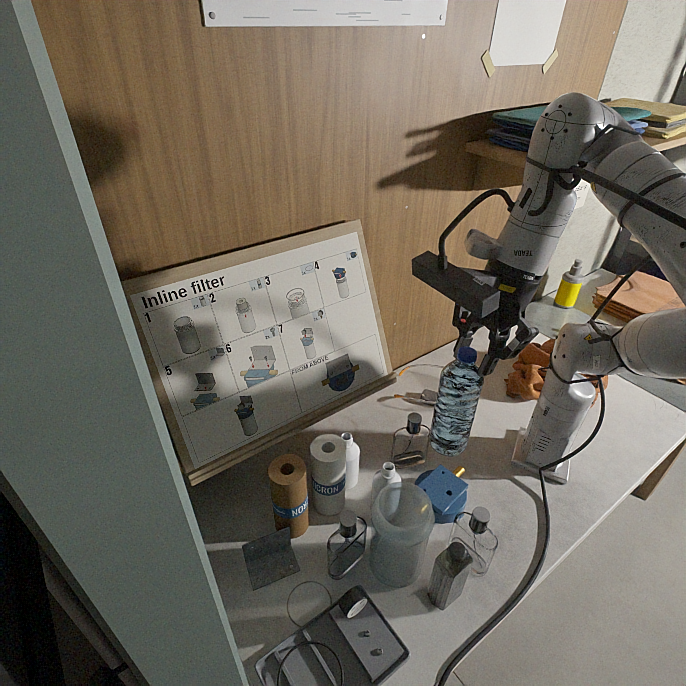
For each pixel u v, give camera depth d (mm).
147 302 677
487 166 1004
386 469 848
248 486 921
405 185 926
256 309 772
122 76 555
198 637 194
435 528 853
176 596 170
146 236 668
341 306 866
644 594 1537
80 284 95
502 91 958
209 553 807
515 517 874
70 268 92
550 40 967
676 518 1770
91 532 130
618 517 1770
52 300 93
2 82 72
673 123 1059
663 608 1501
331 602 743
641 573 1594
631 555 1646
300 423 835
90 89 543
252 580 768
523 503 900
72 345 100
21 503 112
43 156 80
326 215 844
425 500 853
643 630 1447
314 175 786
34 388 100
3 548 275
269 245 772
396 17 728
